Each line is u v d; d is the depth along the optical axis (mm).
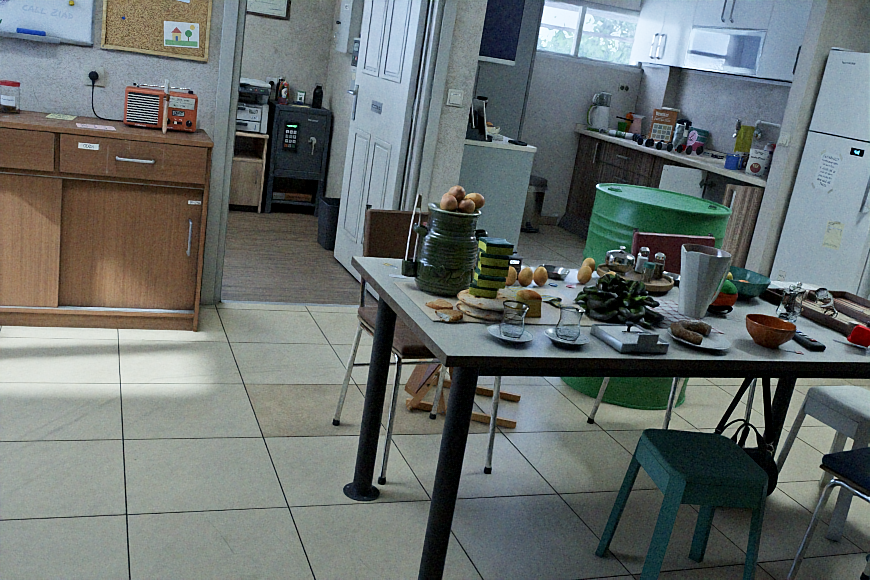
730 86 6737
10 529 2268
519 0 4542
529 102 7356
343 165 6162
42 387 3101
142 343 3643
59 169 3456
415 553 2451
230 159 4087
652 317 2340
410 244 3025
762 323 2384
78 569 2155
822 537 2904
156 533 2354
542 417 3533
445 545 2126
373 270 2463
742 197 5358
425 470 2940
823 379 4598
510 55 4620
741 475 2253
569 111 7509
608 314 2294
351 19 5852
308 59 6627
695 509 2963
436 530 2105
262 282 4750
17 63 3657
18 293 3569
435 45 4250
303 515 2553
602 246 3736
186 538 2353
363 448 2665
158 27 3785
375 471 2880
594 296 2346
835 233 4853
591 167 7410
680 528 2819
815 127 5020
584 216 7483
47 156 3426
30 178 3449
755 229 5410
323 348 3913
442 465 2063
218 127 4006
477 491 2853
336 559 2366
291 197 6583
